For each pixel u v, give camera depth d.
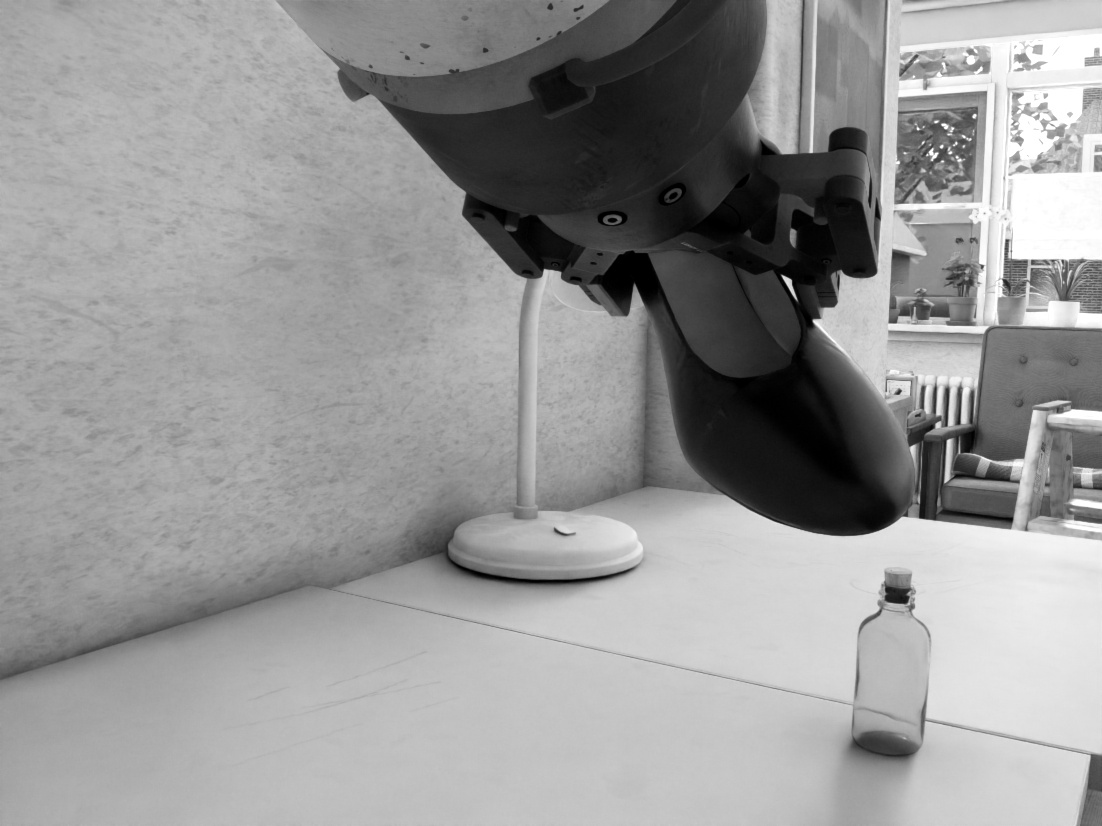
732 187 0.298
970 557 0.996
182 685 0.634
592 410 1.276
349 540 0.915
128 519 0.716
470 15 0.185
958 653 0.717
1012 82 4.226
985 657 0.709
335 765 0.530
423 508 1.002
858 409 0.349
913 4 4.336
